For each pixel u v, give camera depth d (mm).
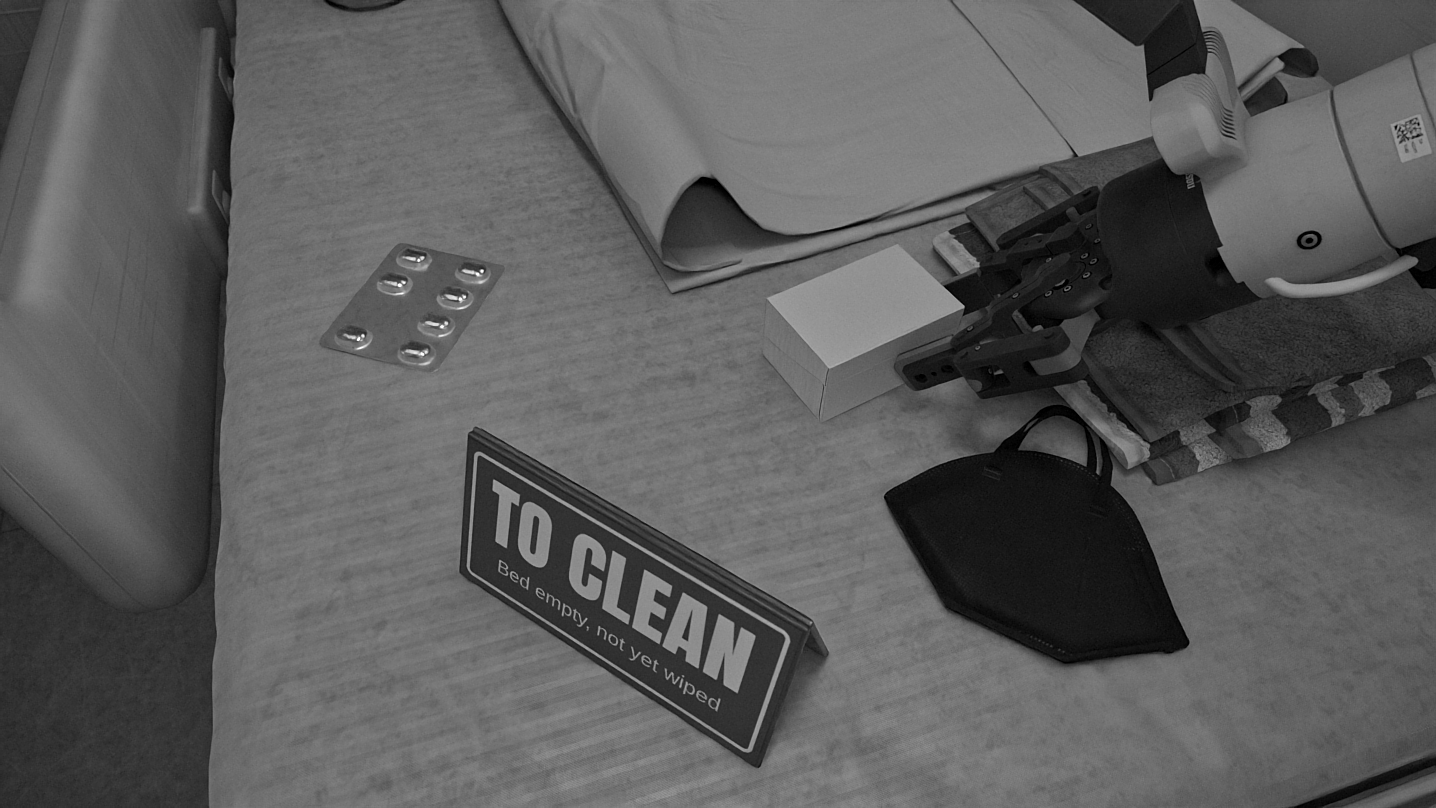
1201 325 494
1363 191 348
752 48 738
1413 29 718
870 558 457
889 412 515
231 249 619
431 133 679
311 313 563
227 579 457
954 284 521
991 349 436
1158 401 482
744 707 379
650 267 590
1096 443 503
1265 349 482
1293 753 402
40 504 429
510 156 668
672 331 556
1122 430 488
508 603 436
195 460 573
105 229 518
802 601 442
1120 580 437
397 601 441
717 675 380
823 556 458
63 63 553
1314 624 436
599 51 616
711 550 458
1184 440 486
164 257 601
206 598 1229
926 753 396
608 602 398
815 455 496
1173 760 398
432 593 443
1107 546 449
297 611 438
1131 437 483
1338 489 485
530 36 687
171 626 1204
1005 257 498
